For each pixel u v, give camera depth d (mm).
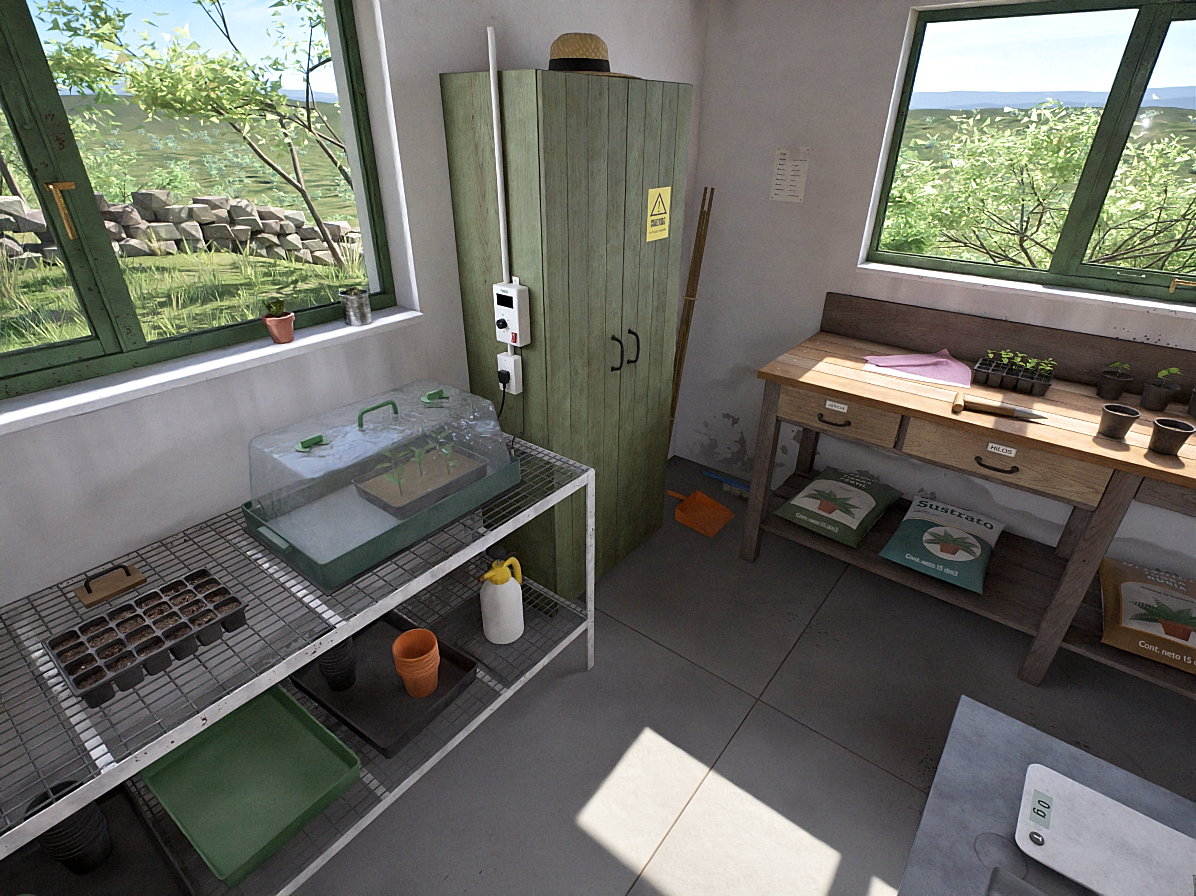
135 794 1609
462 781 1778
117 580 1315
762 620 2365
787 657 2204
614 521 2424
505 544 2336
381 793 1509
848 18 2254
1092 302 2102
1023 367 2192
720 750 1875
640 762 1837
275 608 1774
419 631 1749
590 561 1923
